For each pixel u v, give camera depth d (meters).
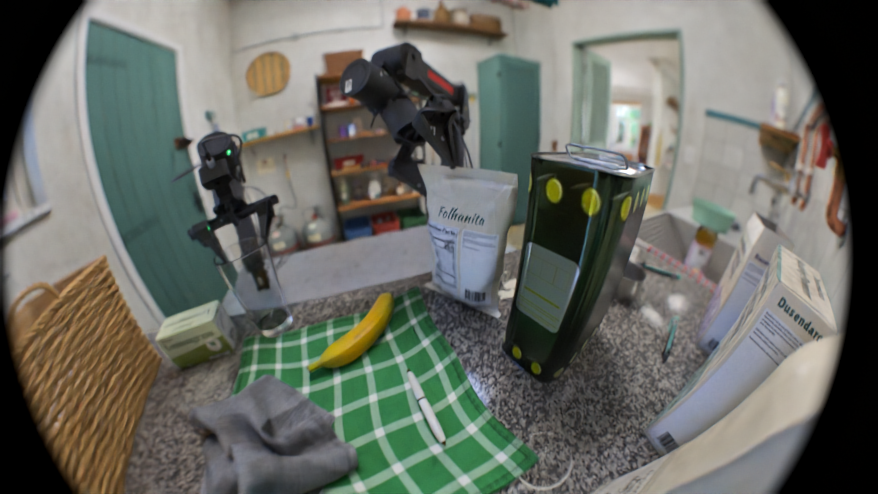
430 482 0.158
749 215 0.588
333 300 0.405
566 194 0.156
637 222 0.176
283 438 0.158
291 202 2.261
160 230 0.738
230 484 0.105
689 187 0.999
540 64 1.902
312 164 2.164
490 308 0.360
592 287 0.164
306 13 1.373
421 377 0.266
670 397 0.169
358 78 0.263
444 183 0.310
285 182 2.144
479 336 0.319
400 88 0.302
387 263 0.660
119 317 0.165
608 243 0.143
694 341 0.221
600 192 0.132
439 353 0.297
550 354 0.216
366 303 0.396
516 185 0.254
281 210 2.258
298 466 0.134
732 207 0.703
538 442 0.180
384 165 2.131
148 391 0.183
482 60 2.014
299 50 1.561
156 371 0.218
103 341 0.121
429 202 0.351
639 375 0.213
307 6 1.333
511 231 2.689
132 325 0.190
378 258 0.687
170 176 0.815
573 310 0.181
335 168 2.111
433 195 0.338
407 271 0.619
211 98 1.161
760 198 0.489
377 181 2.481
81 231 0.263
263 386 0.228
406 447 0.190
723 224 0.601
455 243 0.328
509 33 2.014
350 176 2.359
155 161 0.679
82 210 0.264
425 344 0.312
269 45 1.421
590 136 1.966
